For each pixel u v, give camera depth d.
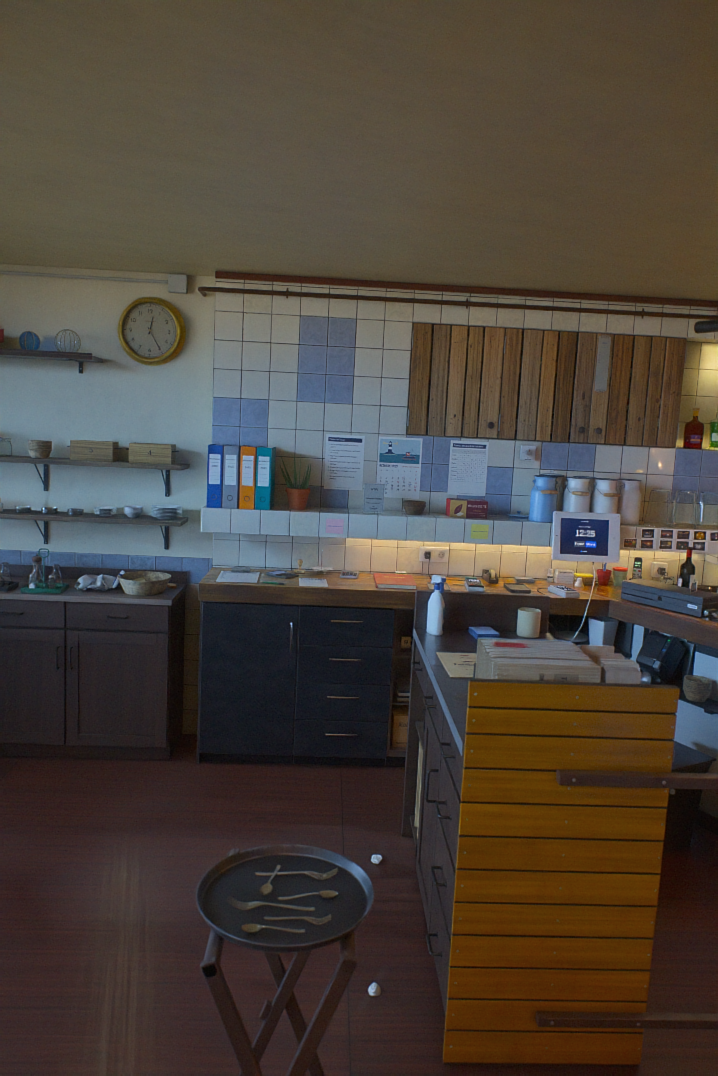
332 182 2.579
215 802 3.878
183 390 4.436
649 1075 2.338
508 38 1.587
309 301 4.255
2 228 3.466
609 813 2.241
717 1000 2.668
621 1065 2.362
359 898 1.832
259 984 2.635
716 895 3.292
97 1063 2.281
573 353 4.340
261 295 4.241
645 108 1.887
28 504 4.483
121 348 4.392
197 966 2.707
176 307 4.375
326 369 4.306
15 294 4.331
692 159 2.208
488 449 4.400
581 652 2.393
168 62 1.770
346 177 2.521
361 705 4.243
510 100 1.880
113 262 4.107
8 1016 2.441
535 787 2.221
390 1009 2.551
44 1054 2.303
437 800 2.713
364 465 4.384
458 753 2.353
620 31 1.539
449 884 2.408
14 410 4.412
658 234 3.019
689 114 1.909
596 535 4.101
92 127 2.194
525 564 4.649
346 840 3.583
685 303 4.320
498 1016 2.310
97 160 2.476
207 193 2.775
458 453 4.396
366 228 3.150
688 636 3.786
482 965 2.286
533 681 2.200
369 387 4.329
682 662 4.059
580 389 4.366
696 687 3.745
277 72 1.793
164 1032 2.409
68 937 2.823
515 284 4.156
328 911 1.777
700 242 3.107
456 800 2.352
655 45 1.586
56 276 4.311
